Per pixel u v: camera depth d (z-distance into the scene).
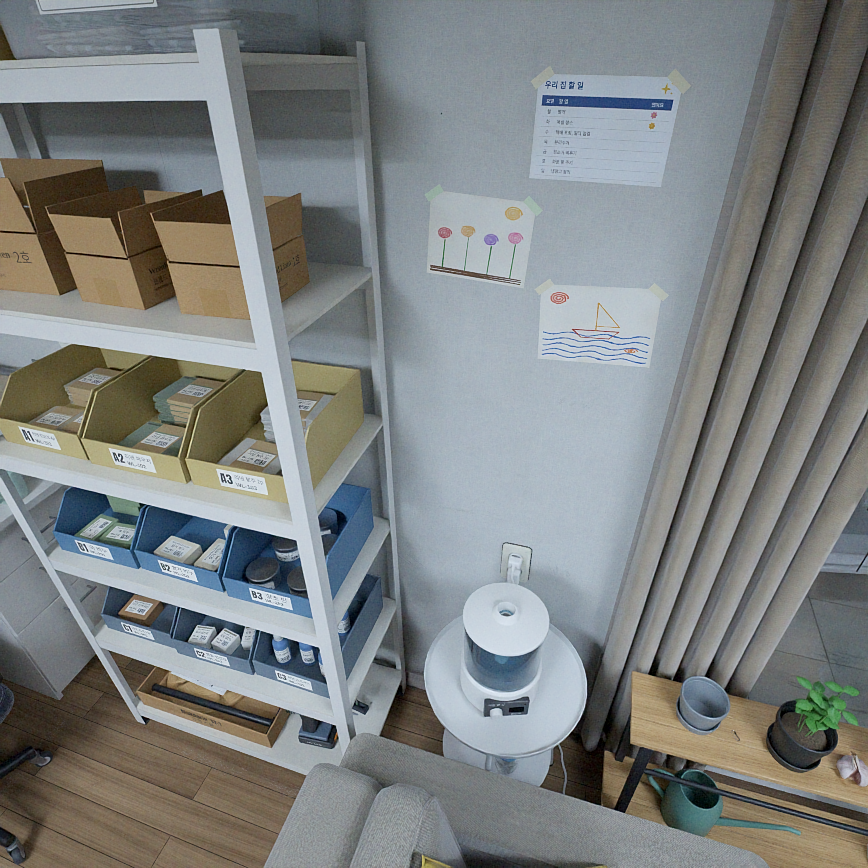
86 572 1.296
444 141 0.915
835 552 2.059
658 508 1.079
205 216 0.885
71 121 1.101
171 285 0.915
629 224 0.899
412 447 1.299
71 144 1.130
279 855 0.844
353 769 1.099
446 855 0.871
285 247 0.881
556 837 0.997
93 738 1.711
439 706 1.255
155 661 1.455
